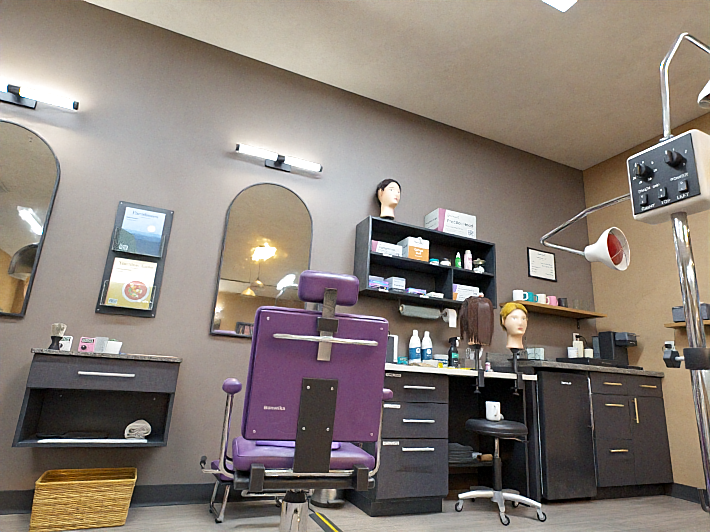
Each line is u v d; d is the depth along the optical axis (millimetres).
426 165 3531
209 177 2761
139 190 2568
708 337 3126
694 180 963
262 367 1364
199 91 2858
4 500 2020
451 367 2973
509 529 2220
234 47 2987
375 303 3061
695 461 3079
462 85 3230
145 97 2702
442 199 3524
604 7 2506
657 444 3194
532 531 2210
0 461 2047
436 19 2658
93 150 2511
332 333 1420
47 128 2436
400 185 3378
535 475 2766
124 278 2391
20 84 2428
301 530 1511
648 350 3498
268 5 2629
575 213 4179
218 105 2893
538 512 2392
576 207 4204
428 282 3279
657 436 3213
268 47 2968
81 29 2630
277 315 1390
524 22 2641
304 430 1376
